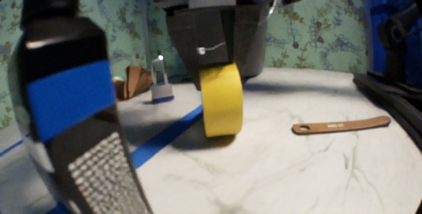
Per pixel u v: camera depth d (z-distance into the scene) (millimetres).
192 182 130
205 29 410
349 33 487
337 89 335
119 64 781
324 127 178
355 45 490
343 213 73
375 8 1131
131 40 826
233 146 175
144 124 246
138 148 183
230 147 174
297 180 116
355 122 174
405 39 152
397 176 72
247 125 217
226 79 159
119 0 698
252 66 465
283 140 174
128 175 63
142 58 916
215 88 156
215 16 388
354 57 509
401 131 125
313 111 235
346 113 212
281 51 652
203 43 430
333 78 450
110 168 54
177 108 300
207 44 428
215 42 420
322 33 547
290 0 278
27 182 101
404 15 135
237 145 176
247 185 121
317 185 105
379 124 151
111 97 56
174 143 190
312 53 595
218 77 160
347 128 165
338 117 204
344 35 502
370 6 1352
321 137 166
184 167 149
